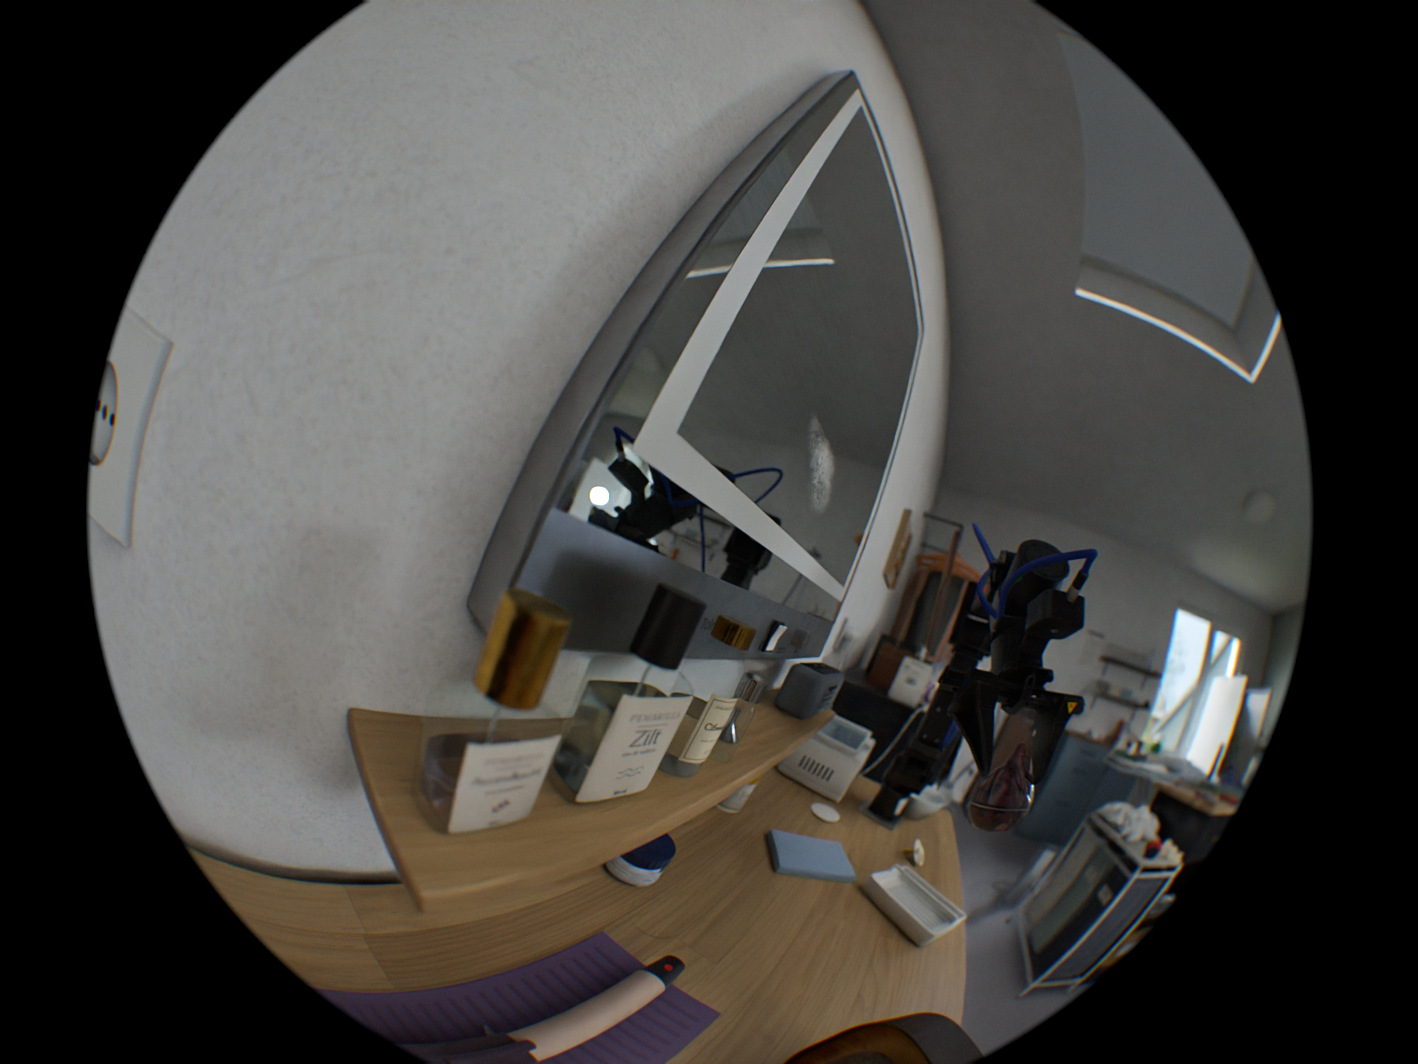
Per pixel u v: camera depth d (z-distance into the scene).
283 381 0.075
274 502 0.083
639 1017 0.080
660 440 0.191
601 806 0.158
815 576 0.451
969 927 0.595
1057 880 0.487
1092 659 1.843
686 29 0.115
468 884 0.071
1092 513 1.973
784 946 0.184
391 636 0.136
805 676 0.470
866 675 1.241
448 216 0.103
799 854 0.341
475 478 0.157
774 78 0.197
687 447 0.208
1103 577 1.988
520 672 0.111
